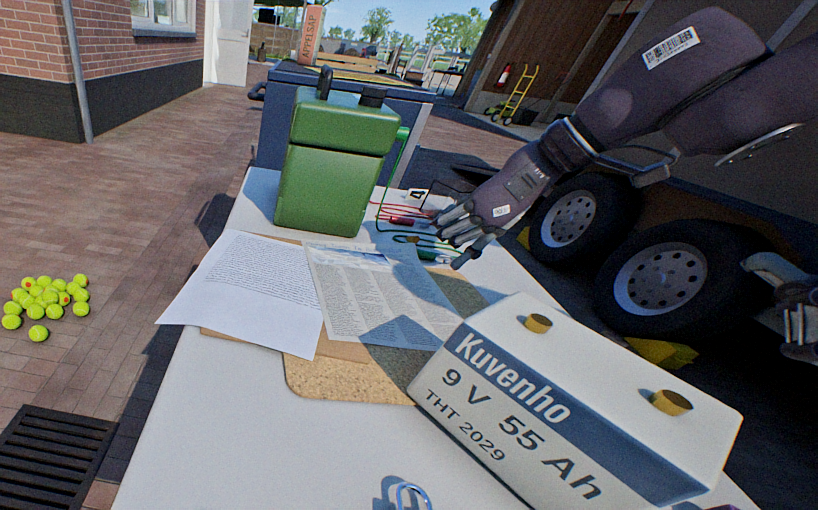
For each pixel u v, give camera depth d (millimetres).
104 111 3674
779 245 1381
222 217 2379
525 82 8528
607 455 230
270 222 677
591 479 242
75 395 1156
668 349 1563
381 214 762
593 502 245
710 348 1767
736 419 235
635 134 345
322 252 585
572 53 8058
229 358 385
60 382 1190
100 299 1560
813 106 260
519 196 419
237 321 426
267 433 317
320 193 607
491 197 430
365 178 579
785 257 1359
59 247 1862
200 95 6506
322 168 579
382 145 541
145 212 2312
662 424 225
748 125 280
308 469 294
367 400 354
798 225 1261
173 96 5763
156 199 2500
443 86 16546
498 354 269
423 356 413
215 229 2225
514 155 416
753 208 1394
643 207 1909
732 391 1525
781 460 1257
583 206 2114
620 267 1813
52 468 965
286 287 490
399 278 548
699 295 1467
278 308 451
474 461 317
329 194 606
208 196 2645
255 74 11112
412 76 11495
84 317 1457
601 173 2018
